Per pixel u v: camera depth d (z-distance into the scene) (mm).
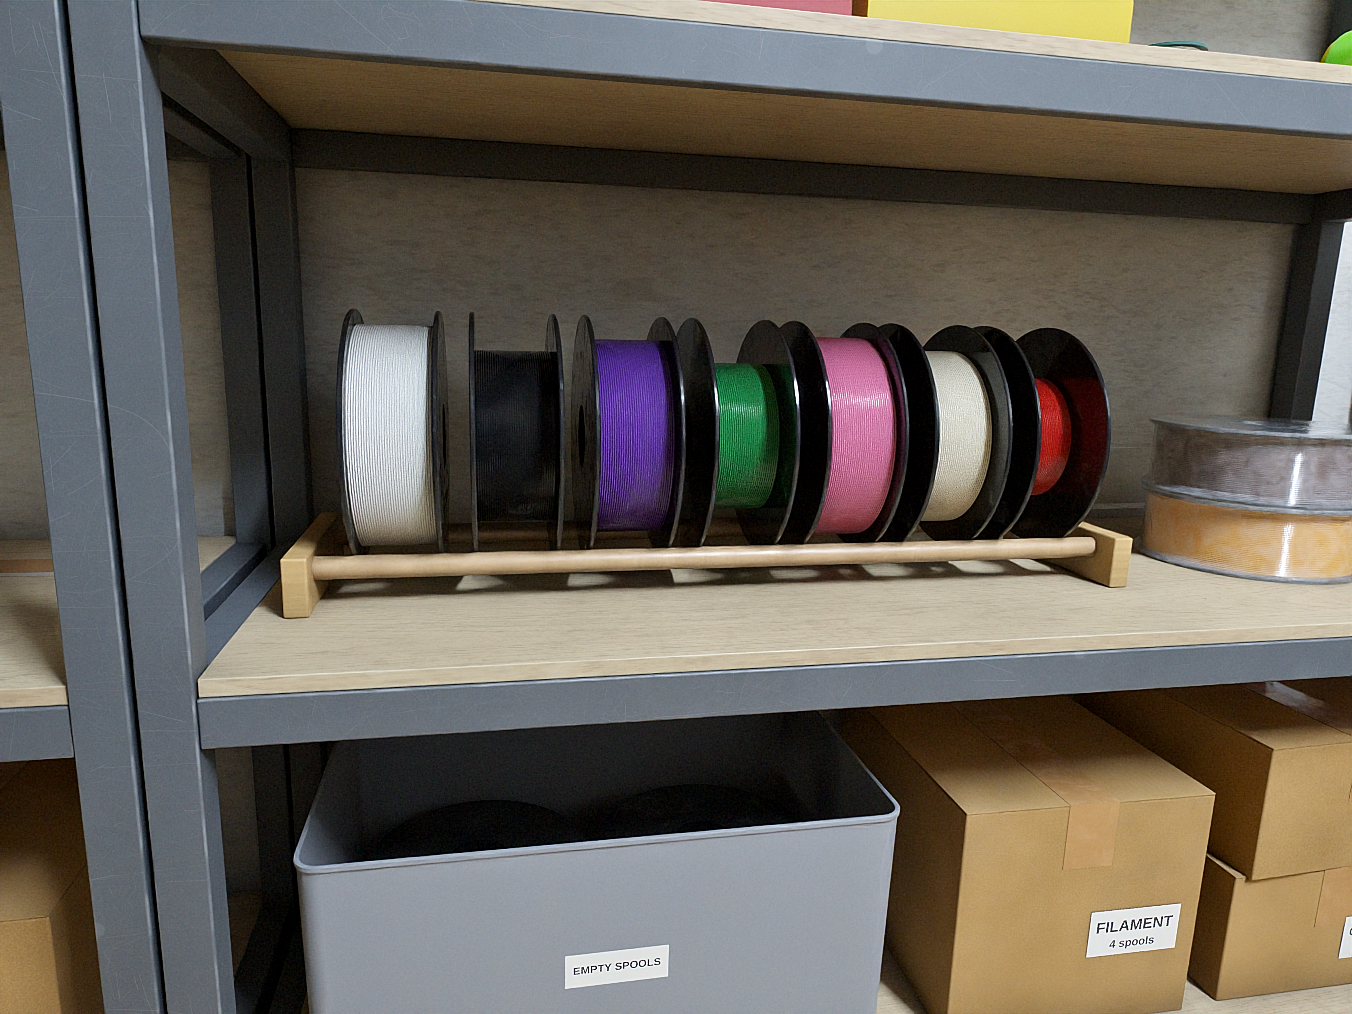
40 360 481
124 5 457
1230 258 1071
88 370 487
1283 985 857
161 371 494
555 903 663
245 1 469
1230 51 1019
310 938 634
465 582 751
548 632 632
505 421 667
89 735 525
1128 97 576
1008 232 1009
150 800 539
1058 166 919
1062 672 654
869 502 733
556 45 503
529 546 880
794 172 923
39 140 461
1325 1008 841
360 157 840
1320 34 1037
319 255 873
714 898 690
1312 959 857
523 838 839
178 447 512
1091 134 773
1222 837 847
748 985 714
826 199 961
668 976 697
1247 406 1117
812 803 904
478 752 940
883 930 734
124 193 474
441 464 675
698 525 726
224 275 822
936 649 631
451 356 916
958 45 550
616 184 895
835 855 703
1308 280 1058
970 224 998
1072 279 1036
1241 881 822
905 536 759
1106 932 797
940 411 732
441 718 567
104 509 502
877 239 980
